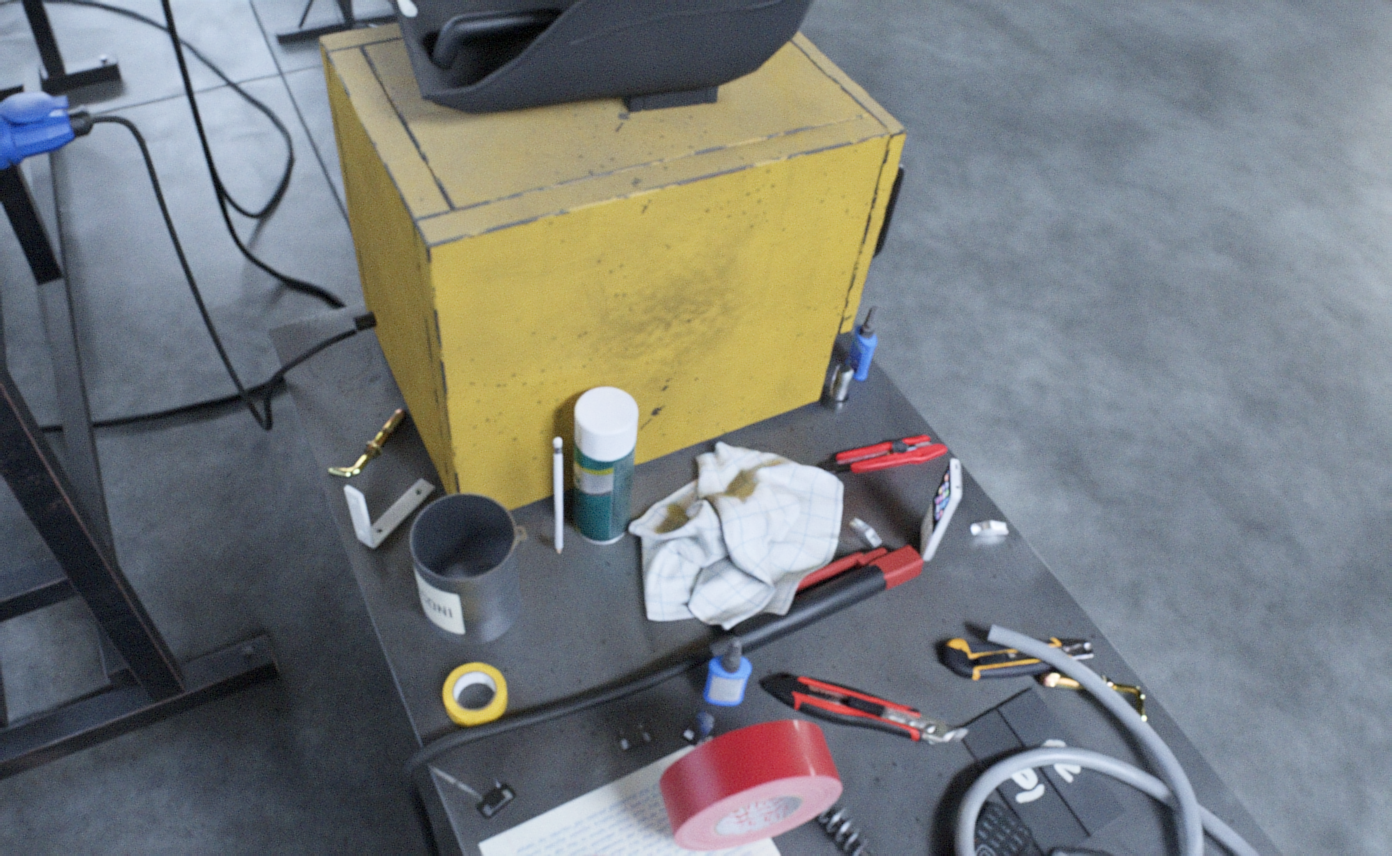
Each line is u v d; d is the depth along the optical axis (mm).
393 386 1222
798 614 1040
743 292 1036
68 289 2312
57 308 2233
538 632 1028
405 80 949
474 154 881
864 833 926
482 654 1005
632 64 851
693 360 1075
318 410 1185
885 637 1067
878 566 1089
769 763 806
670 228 918
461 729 951
